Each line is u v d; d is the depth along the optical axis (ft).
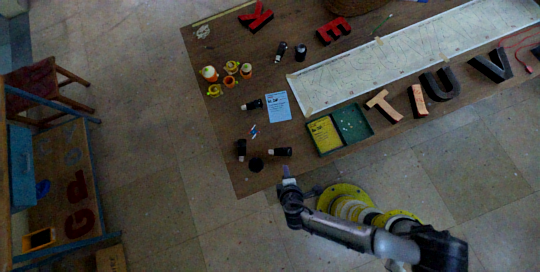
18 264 5.147
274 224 5.560
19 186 4.010
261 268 5.330
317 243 5.360
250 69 3.615
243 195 3.264
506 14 3.615
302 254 5.328
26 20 8.158
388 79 3.509
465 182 5.412
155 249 5.664
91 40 7.634
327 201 5.444
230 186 5.906
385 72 3.544
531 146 5.488
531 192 5.228
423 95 3.408
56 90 5.642
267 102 3.608
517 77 3.348
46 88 5.636
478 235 5.100
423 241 1.298
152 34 7.461
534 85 5.868
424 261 1.264
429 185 5.468
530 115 5.680
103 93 7.029
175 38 7.331
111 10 7.907
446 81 3.347
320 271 5.201
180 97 6.740
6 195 3.700
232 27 4.063
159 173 6.178
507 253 4.959
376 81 3.518
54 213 5.499
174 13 7.610
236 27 4.055
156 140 6.445
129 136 6.556
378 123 3.359
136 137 6.527
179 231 5.725
